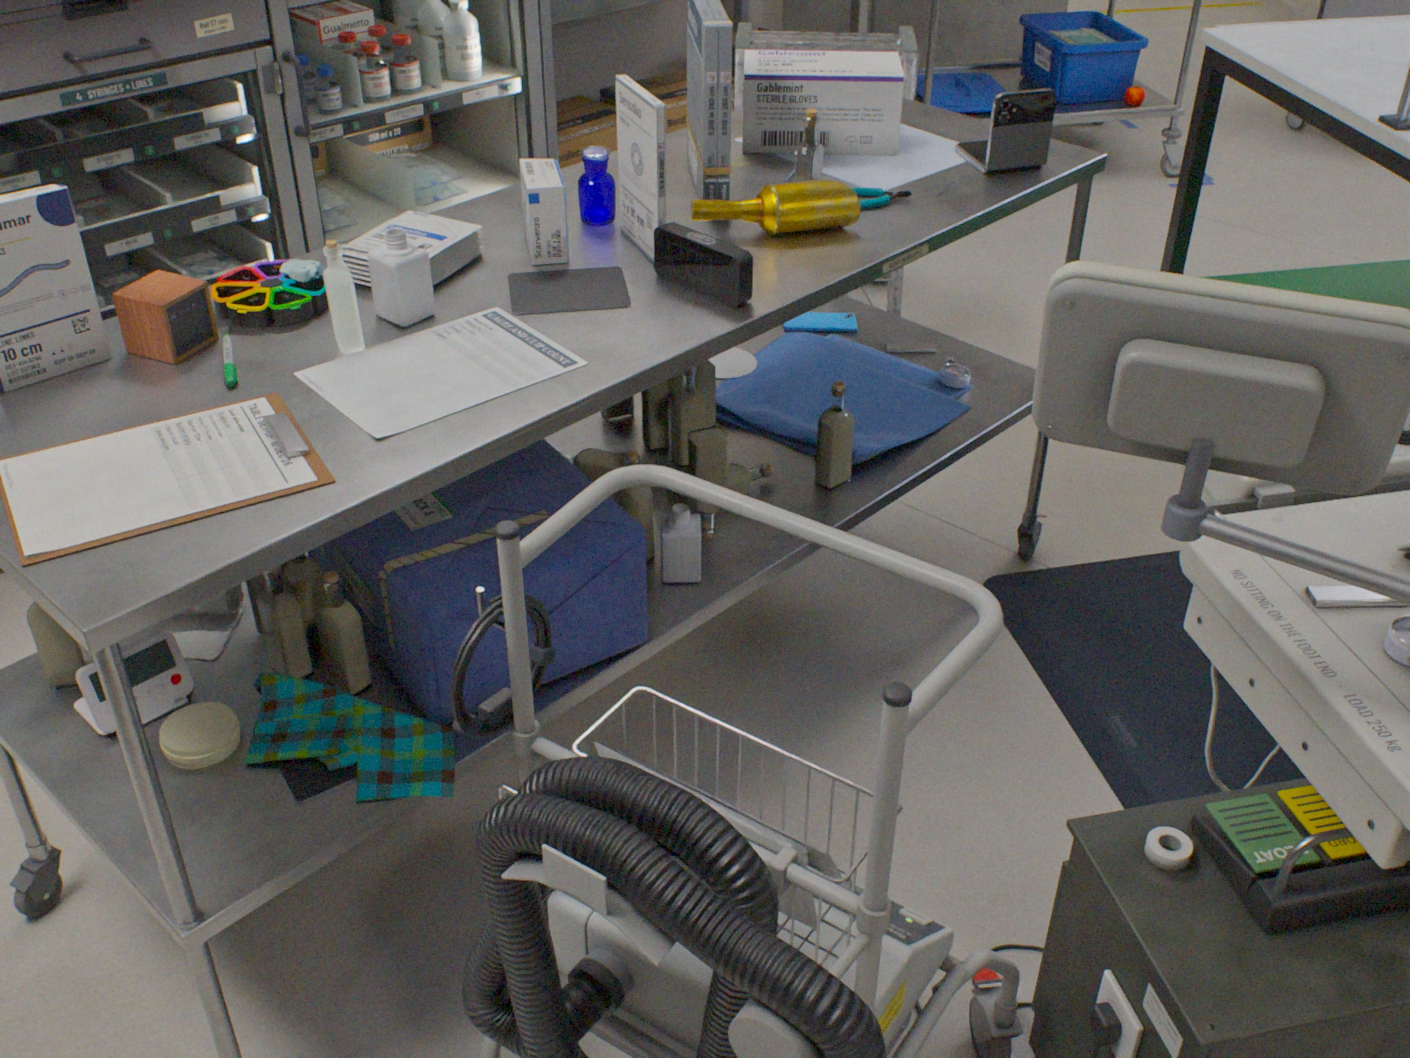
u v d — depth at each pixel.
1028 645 2.651
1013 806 2.312
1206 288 1.119
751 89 2.323
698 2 2.099
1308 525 1.602
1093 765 2.392
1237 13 6.490
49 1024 1.957
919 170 2.322
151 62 2.587
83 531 1.433
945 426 2.498
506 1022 1.566
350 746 1.793
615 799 1.284
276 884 1.635
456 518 1.888
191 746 1.767
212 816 1.709
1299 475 1.195
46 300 1.668
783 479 2.350
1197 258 4.166
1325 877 1.553
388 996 1.998
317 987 2.010
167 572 1.383
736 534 2.215
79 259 1.674
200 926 1.573
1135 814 1.698
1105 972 1.626
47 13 2.429
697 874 1.287
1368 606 1.475
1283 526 1.601
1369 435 1.140
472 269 1.985
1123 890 1.600
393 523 1.880
